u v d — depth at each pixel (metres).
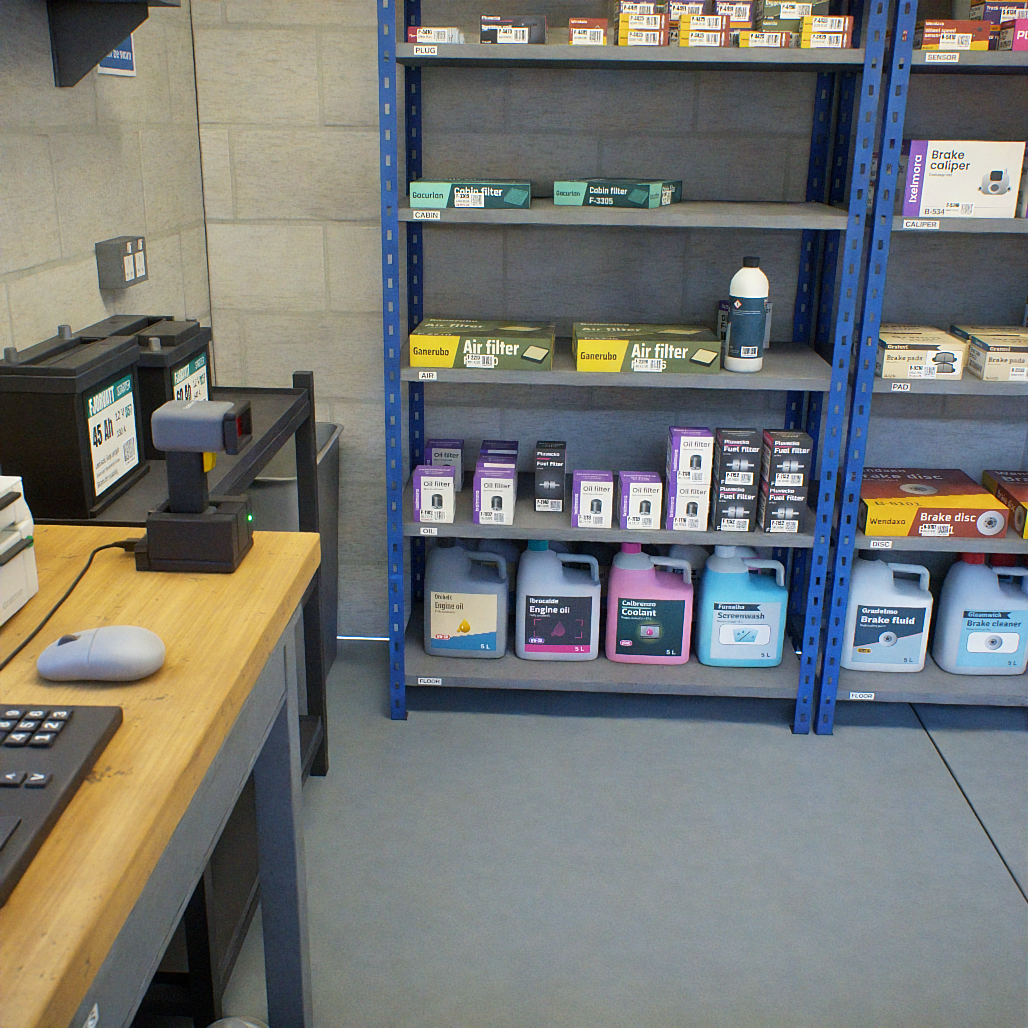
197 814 1.057
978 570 2.771
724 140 2.800
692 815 2.455
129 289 2.415
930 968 2.021
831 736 2.780
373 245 2.917
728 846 2.352
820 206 2.669
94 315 2.236
